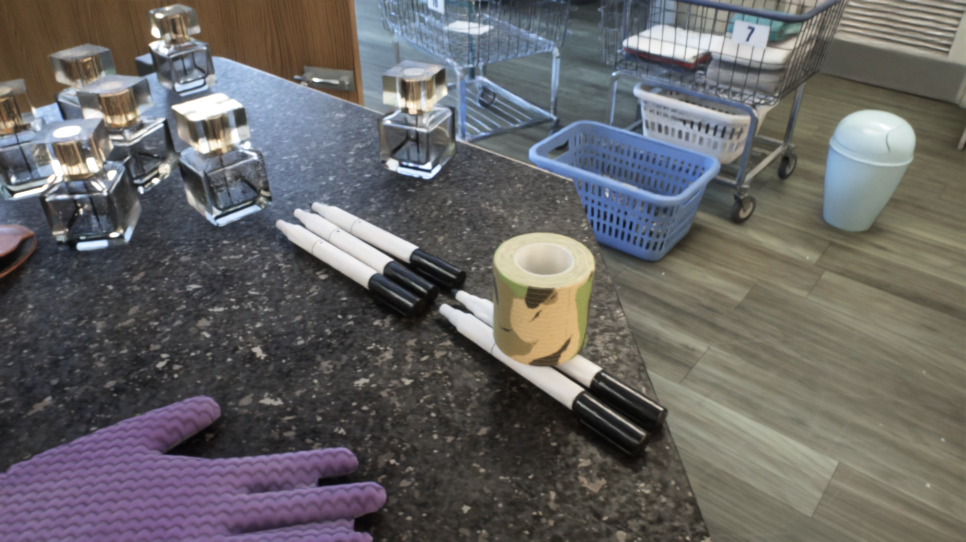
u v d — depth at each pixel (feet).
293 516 0.934
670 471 1.039
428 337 1.296
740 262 6.817
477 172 1.842
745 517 4.436
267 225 1.628
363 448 1.079
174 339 1.293
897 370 5.539
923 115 9.895
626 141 7.412
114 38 4.273
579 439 1.092
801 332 5.940
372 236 1.526
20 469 0.984
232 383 1.197
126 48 4.288
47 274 1.469
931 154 8.828
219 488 0.961
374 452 1.073
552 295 1.084
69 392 1.179
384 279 1.379
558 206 1.692
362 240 1.571
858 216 7.122
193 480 0.969
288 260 1.507
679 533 0.952
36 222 1.648
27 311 1.364
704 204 7.759
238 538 0.899
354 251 1.482
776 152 7.783
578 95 10.485
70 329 1.318
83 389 1.185
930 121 9.716
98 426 1.115
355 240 1.497
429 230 1.605
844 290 6.430
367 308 1.368
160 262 1.504
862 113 6.856
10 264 1.488
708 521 4.416
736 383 5.440
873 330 5.952
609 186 6.478
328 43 3.837
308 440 1.093
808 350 5.749
